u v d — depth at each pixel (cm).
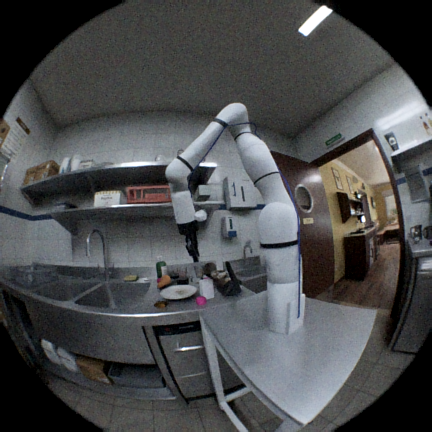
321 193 151.6
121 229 96.0
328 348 13.9
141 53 44.8
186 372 41.3
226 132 144.4
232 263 119.8
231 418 18.2
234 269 119.0
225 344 24.1
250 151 34.6
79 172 63.3
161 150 116.4
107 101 81.3
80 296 42.1
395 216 307.6
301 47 39.4
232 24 29.4
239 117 38.7
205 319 36.5
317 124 136.3
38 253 56.3
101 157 95.4
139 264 96.7
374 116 54.8
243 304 44.7
